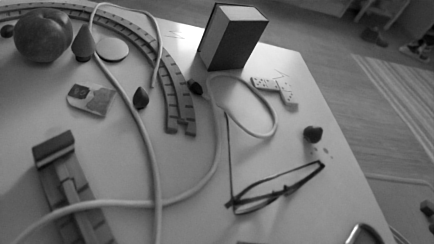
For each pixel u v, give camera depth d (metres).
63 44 0.343
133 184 0.249
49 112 0.296
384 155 0.995
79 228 0.198
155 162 0.268
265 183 0.277
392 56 1.785
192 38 0.492
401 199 0.826
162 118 0.325
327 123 0.374
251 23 0.380
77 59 0.375
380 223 0.255
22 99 0.302
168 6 1.691
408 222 0.753
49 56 0.334
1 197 0.213
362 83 1.413
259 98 0.392
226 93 0.387
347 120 1.134
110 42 0.419
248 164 0.293
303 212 0.256
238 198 0.237
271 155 0.310
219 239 0.222
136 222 0.221
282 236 0.232
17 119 0.279
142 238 0.211
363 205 0.272
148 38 0.448
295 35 1.734
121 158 0.269
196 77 0.403
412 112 1.266
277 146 0.323
